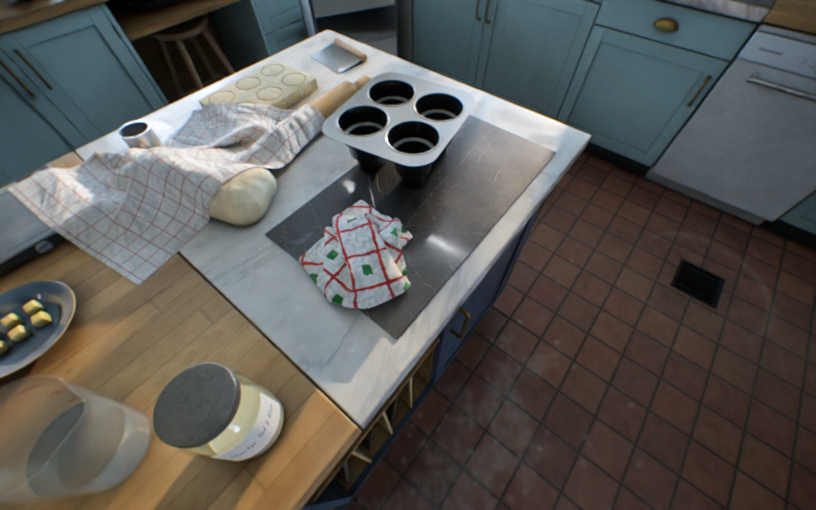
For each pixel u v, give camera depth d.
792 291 1.593
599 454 1.221
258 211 0.663
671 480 1.176
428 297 0.579
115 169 0.738
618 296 1.581
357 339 0.540
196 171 0.650
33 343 0.531
